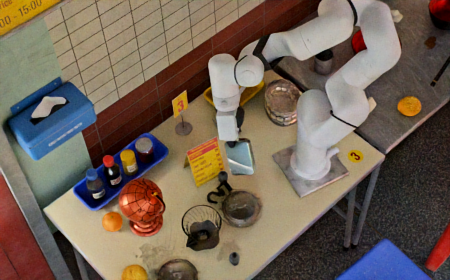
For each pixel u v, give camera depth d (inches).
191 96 97.91
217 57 76.36
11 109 74.93
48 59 74.65
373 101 93.44
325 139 76.94
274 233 83.41
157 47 86.26
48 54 74.22
